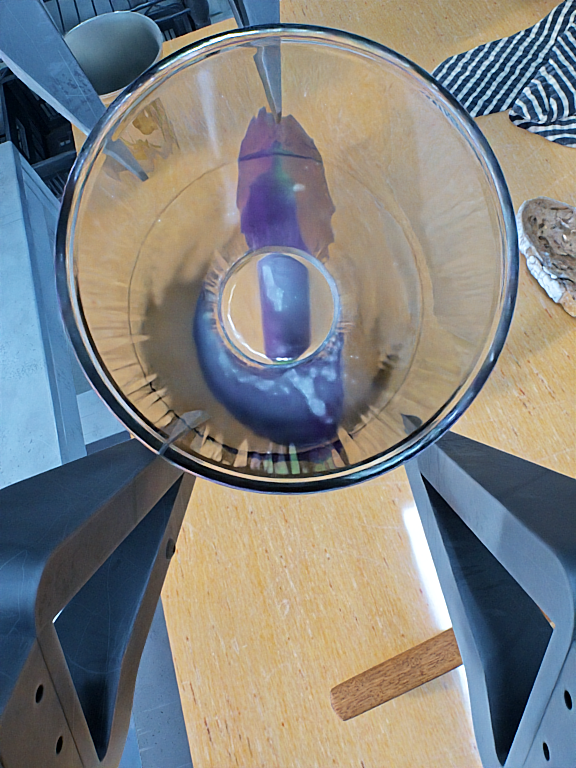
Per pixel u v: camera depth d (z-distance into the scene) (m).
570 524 0.080
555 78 0.409
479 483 0.096
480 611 0.105
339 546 0.335
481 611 0.105
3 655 0.068
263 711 0.309
